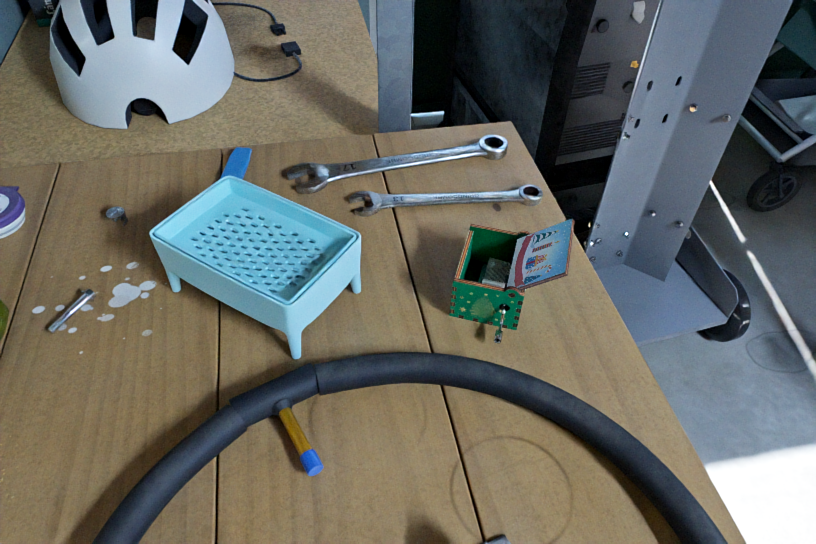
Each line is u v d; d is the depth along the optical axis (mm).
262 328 460
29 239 520
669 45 1166
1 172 581
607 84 1370
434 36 2120
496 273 485
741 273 1781
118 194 563
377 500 372
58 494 370
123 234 527
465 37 1736
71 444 392
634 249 1566
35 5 873
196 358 440
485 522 364
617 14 1253
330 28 913
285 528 359
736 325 1495
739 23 1138
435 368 416
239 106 761
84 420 404
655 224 1489
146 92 697
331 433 402
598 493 378
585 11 1200
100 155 686
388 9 593
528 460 392
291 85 798
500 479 383
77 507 365
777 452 1393
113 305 472
